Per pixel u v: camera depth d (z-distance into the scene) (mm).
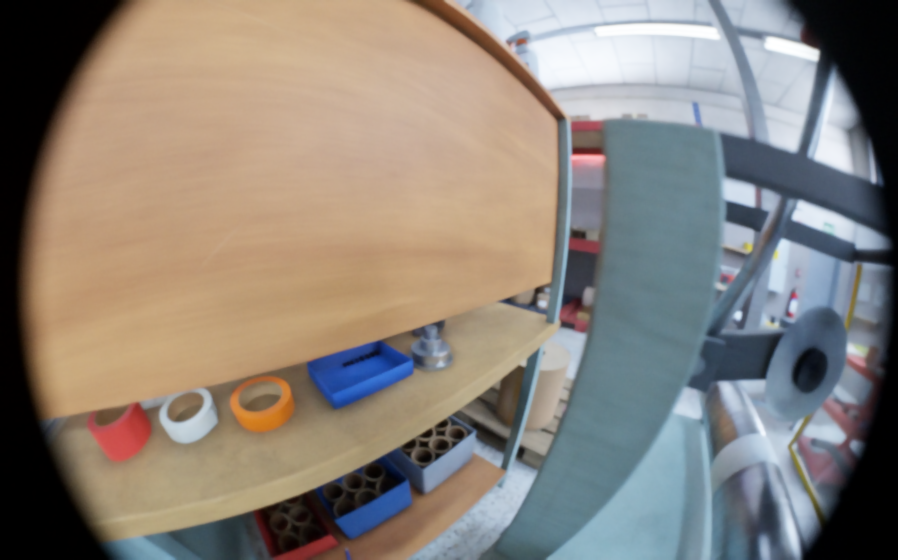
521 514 141
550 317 681
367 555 425
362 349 444
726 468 71
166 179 77
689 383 108
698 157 54
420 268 304
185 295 110
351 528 469
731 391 135
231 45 69
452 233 334
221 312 139
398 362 437
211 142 100
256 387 275
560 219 617
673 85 1842
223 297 140
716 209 53
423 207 288
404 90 222
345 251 226
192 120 78
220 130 102
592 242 2620
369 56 175
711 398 162
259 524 337
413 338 556
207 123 90
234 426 201
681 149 58
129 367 59
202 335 125
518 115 403
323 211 199
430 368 426
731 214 106
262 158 141
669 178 66
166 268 93
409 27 189
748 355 82
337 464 216
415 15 186
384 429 277
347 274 232
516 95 387
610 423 95
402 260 281
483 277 409
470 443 890
